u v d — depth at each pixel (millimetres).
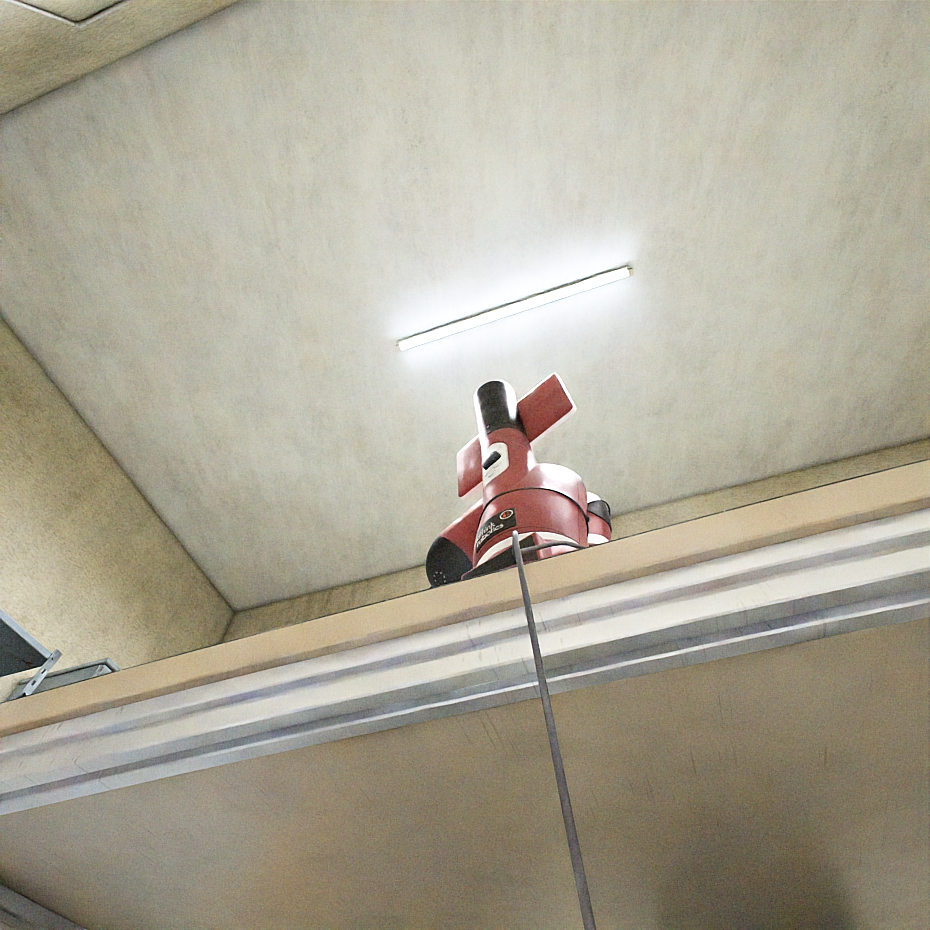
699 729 471
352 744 485
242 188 2241
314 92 2061
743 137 2145
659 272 2430
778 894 659
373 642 408
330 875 637
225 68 2021
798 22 1955
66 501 2597
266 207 2281
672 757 496
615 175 2217
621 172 2211
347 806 547
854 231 2338
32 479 2455
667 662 348
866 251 2383
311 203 2273
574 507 595
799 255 2390
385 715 382
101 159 2184
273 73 2029
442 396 2770
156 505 3154
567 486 632
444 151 2169
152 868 624
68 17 1598
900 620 325
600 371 2694
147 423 2854
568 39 1976
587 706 453
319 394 2763
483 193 2253
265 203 2272
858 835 575
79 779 436
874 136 2147
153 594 2975
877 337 2597
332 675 402
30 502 2414
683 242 2360
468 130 2129
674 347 2624
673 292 2479
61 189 2244
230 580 3490
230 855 607
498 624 379
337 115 2101
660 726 469
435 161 2188
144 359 2656
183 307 2515
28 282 2452
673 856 607
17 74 1824
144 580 2940
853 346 2622
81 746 426
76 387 2739
